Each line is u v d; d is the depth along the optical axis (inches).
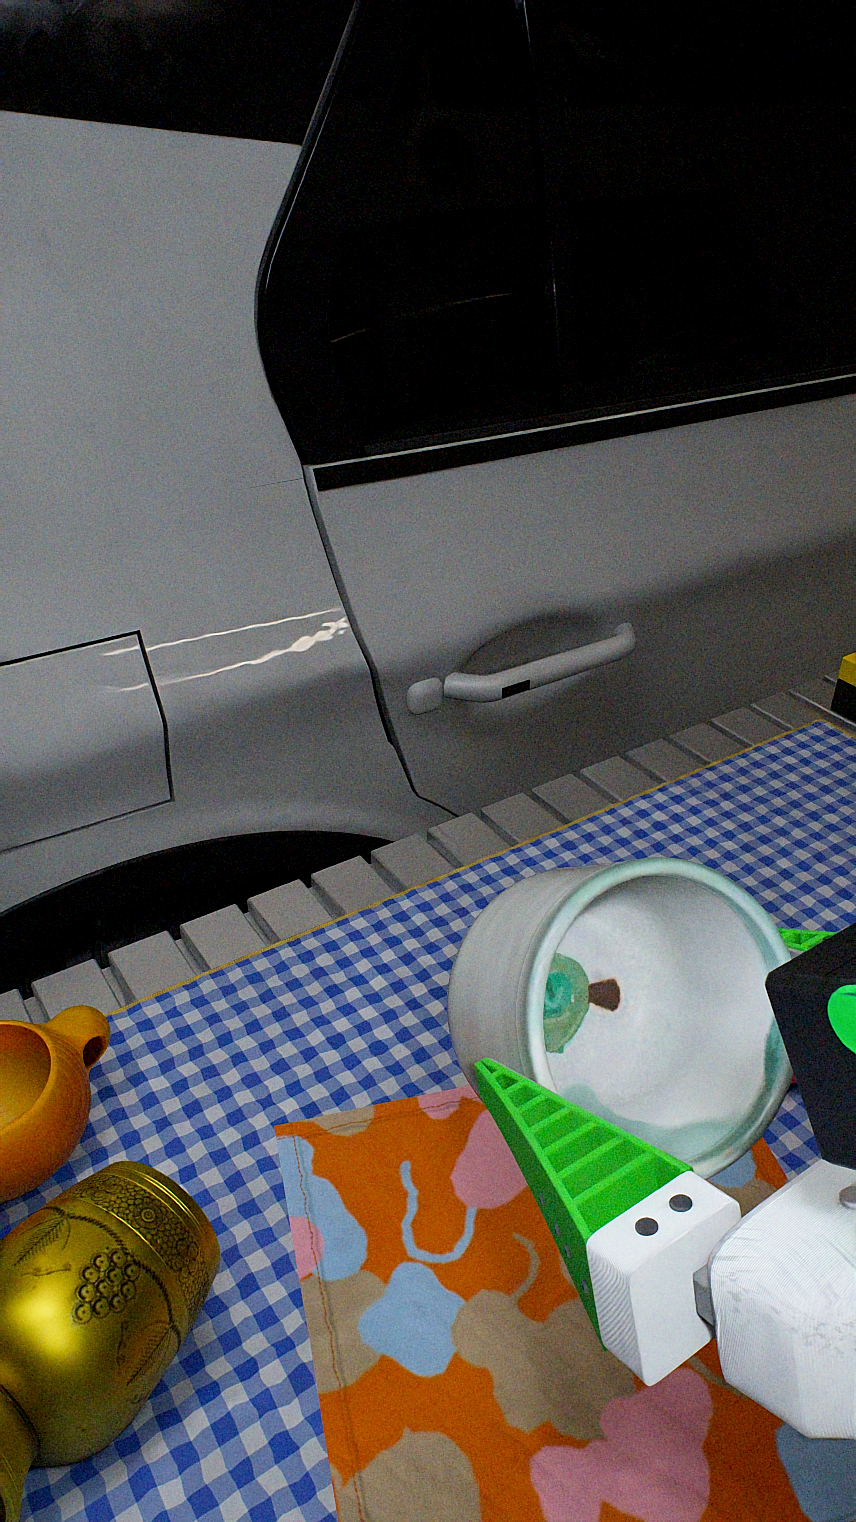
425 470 34.95
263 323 31.23
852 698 37.89
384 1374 19.26
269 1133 23.59
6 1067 23.53
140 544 31.24
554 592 38.10
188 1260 18.48
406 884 30.64
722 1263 7.63
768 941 11.84
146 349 30.08
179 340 30.42
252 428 31.97
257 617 33.17
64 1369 16.32
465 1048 12.13
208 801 34.53
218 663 32.63
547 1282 20.74
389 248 96.07
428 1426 18.58
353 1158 23.02
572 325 36.56
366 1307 20.14
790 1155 23.21
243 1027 26.12
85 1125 22.22
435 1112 24.03
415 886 30.52
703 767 35.64
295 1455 18.22
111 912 36.72
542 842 32.24
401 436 35.65
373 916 29.46
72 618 30.58
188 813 34.26
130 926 36.23
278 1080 24.79
